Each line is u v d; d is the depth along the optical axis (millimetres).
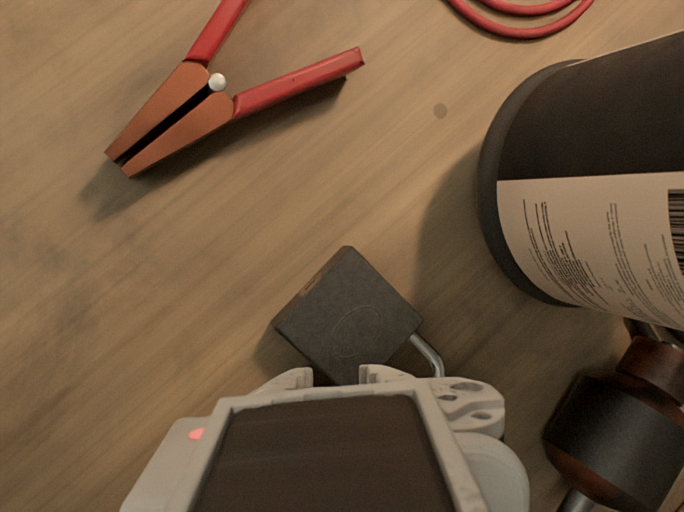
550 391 254
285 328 196
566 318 252
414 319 207
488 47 225
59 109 181
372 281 203
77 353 191
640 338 239
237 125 199
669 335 272
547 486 260
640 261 141
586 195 150
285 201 207
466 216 231
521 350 247
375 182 217
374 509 50
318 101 207
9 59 176
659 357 229
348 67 189
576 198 154
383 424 67
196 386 205
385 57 213
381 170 217
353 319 202
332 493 54
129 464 201
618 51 168
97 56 183
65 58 180
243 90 198
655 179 130
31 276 184
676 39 144
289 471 58
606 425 219
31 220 183
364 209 217
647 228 134
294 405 75
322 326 199
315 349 199
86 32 181
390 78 214
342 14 206
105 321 193
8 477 189
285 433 67
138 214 192
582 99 159
